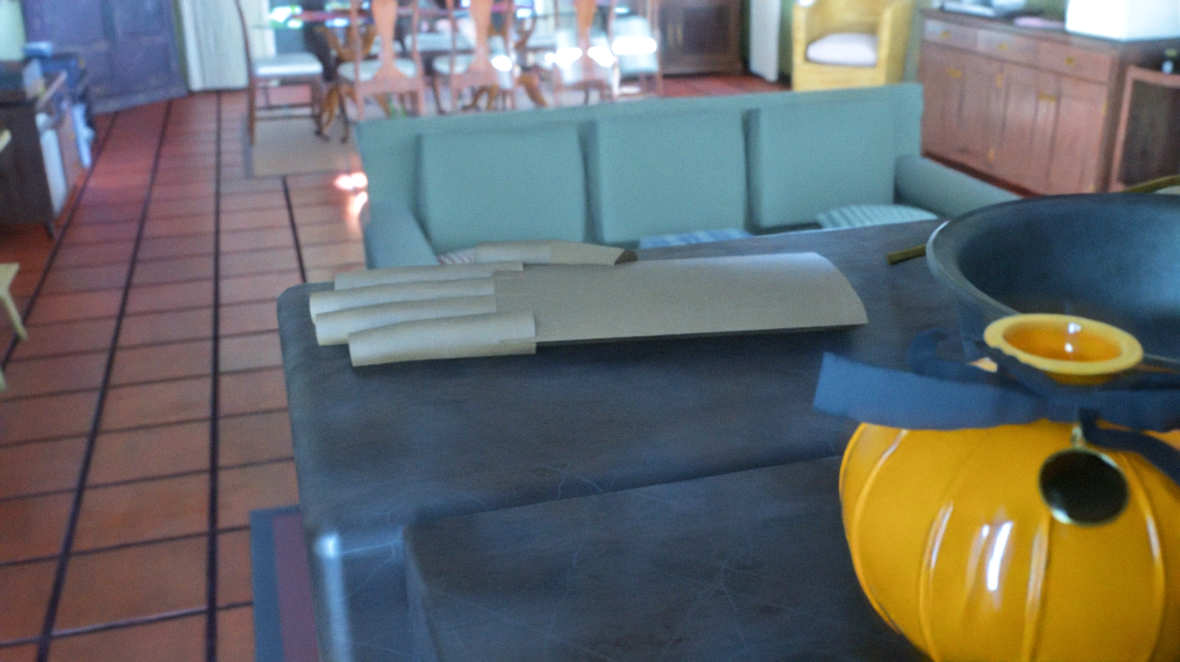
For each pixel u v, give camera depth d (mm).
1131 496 257
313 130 7806
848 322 502
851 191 4062
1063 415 269
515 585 341
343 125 7948
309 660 2529
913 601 277
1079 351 293
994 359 271
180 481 3300
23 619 2694
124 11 8537
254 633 2631
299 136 7632
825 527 368
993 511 262
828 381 289
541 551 357
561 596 335
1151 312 491
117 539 3014
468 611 329
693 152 3866
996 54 5919
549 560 353
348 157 7043
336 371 487
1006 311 375
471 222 3710
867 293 567
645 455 413
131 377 3993
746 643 314
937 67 6437
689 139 3858
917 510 273
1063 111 5481
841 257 620
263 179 6582
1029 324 297
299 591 2774
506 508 388
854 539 294
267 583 2806
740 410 446
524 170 3718
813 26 7202
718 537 364
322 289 584
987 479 265
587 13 7101
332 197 6192
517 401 457
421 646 351
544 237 3800
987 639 267
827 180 4018
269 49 9208
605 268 550
